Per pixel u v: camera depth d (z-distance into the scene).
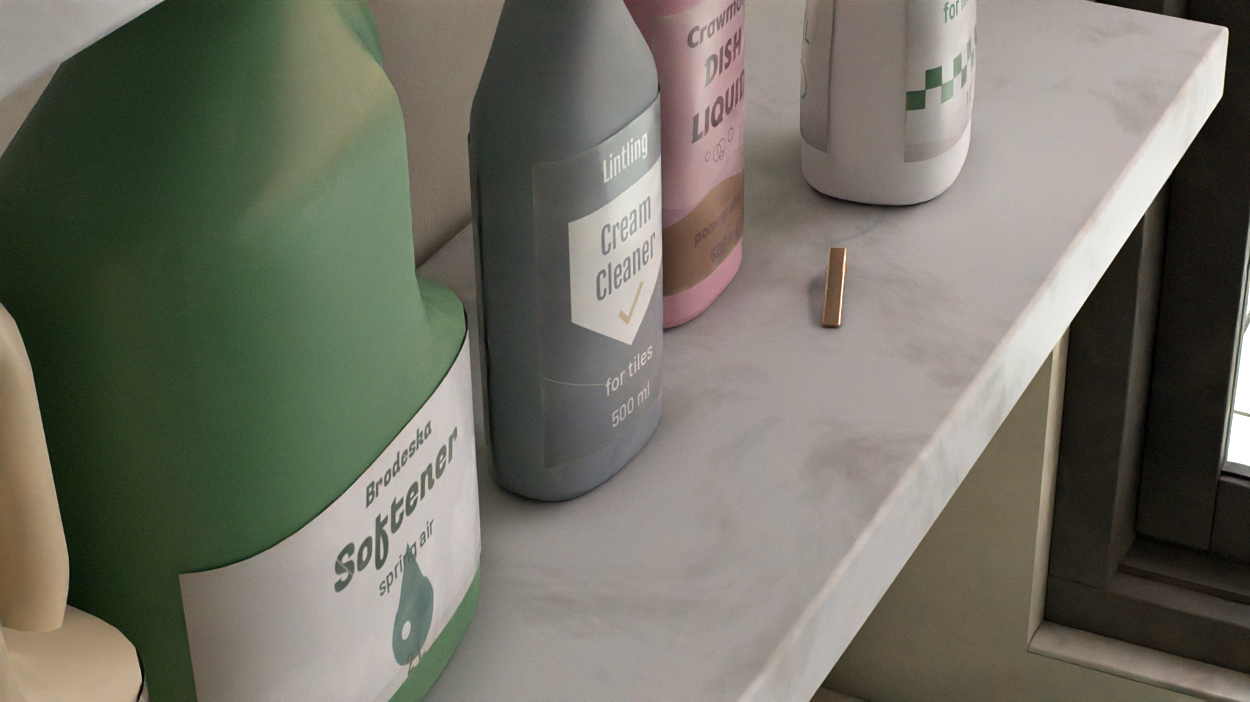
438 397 0.721
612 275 0.821
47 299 0.608
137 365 0.609
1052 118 1.109
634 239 0.828
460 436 0.745
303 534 0.659
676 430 0.890
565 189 0.788
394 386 0.690
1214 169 1.400
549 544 0.830
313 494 0.659
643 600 0.801
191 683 0.661
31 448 0.577
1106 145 1.084
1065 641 1.522
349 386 0.664
